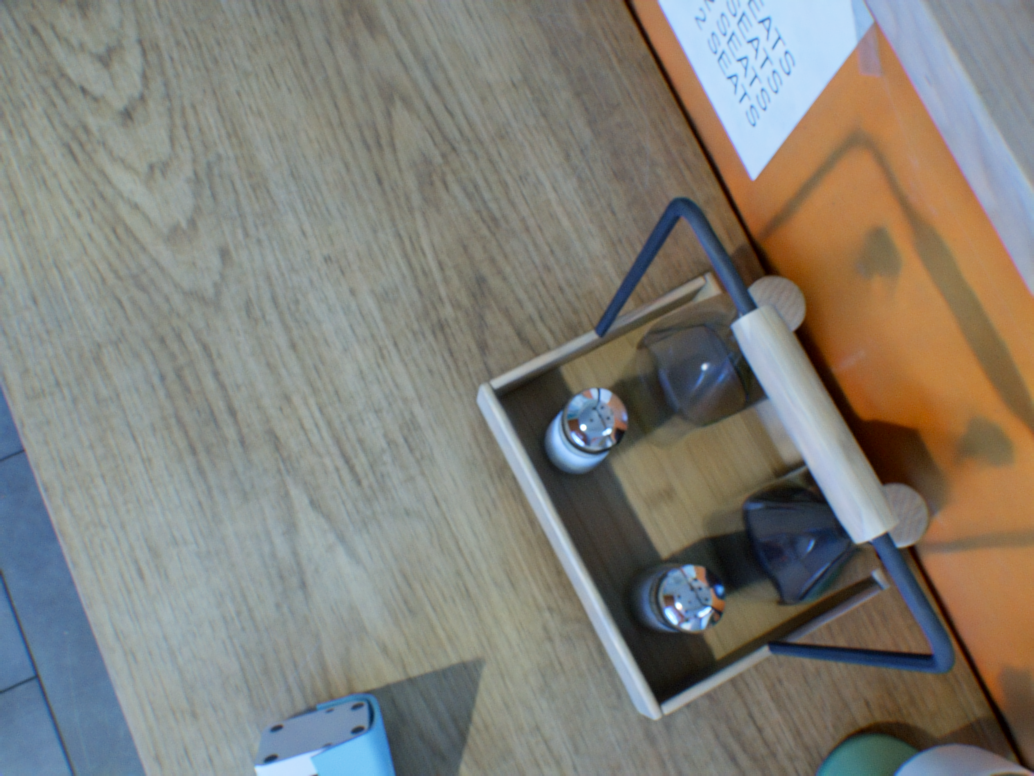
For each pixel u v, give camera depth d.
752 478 0.606
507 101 0.652
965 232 0.451
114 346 0.602
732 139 0.619
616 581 0.588
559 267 0.632
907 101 0.452
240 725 0.563
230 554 0.582
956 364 0.497
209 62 0.644
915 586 0.364
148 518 0.583
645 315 0.588
